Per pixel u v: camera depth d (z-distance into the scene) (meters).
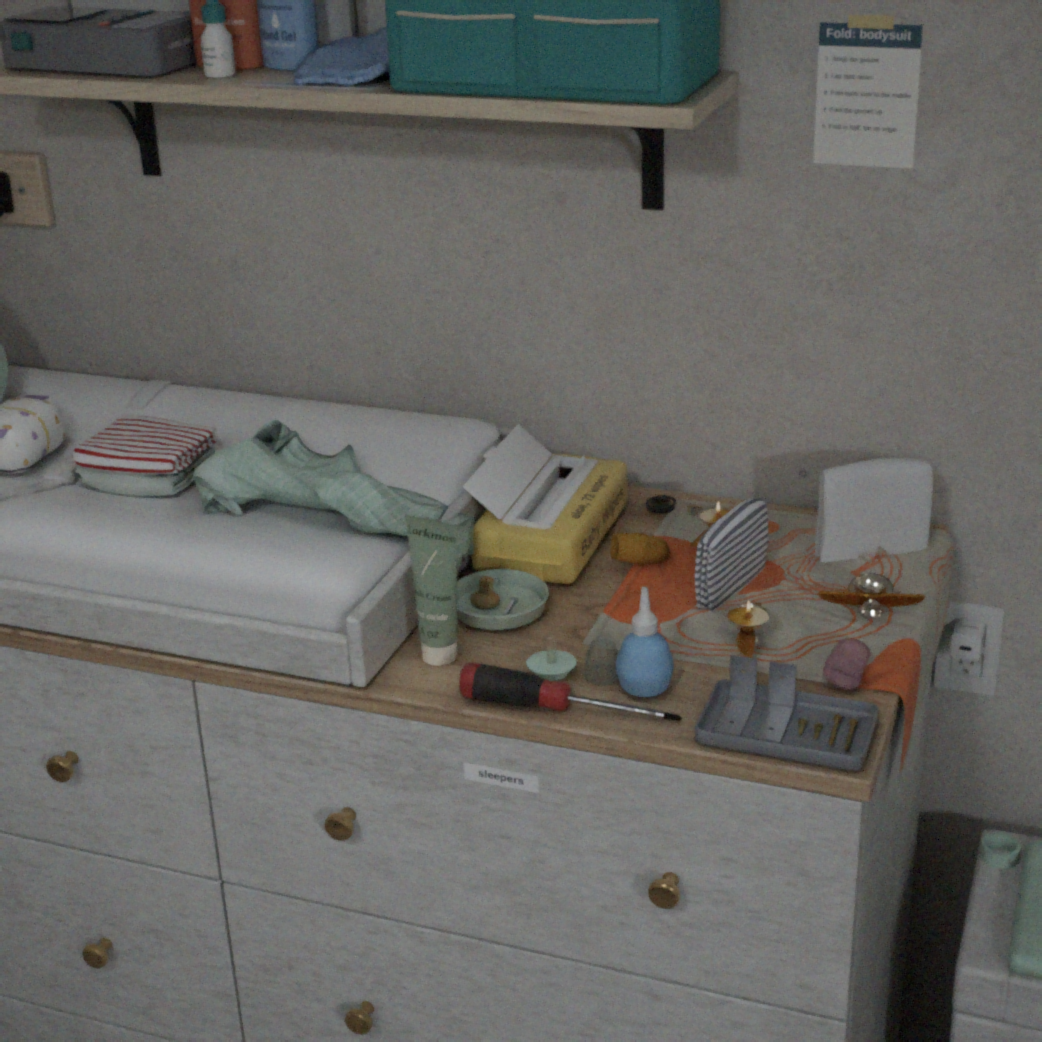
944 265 1.685
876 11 1.602
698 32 1.564
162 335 2.064
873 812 1.461
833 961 1.459
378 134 1.843
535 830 1.515
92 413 1.915
